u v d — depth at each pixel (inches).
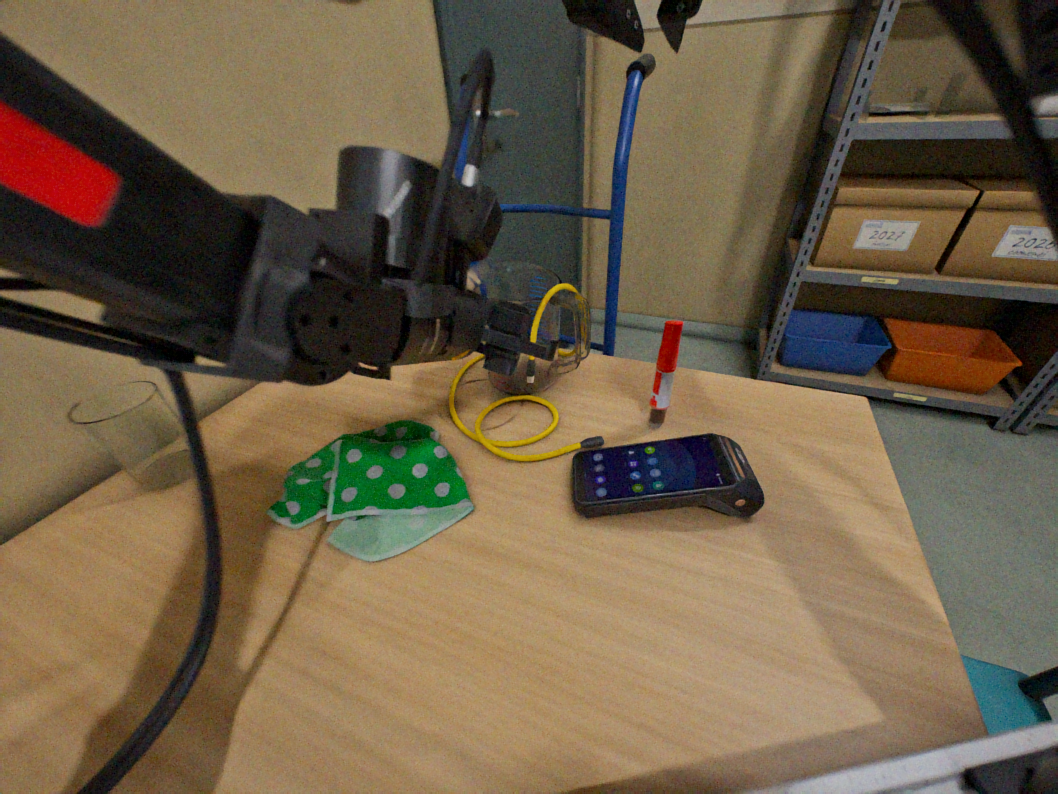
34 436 16.17
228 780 9.81
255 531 15.50
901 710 10.30
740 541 14.25
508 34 41.35
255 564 14.39
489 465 17.69
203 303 5.59
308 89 23.58
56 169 4.11
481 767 9.79
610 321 33.18
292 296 6.35
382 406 21.41
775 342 63.32
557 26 50.99
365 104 27.33
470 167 11.36
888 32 41.43
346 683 11.33
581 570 13.66
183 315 5.36
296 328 6.31
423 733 10.36
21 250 4.03
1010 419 57.47
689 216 72.43
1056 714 33.09
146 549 15.08
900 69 53.44
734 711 10.44
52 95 3.96
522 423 19.82
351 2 24.99
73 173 4.22
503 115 38.73
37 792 9.79
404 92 30.25
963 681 10.73
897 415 62.46
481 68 7.27
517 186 49.43
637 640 11.87
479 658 11.68
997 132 42.65
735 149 64.59
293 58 22.48
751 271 73.85
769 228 69.01
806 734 10.01
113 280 4.65
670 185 70.76
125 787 9.79
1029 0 4.31
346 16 24.87
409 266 8.76
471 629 12.32
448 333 10.75
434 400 21.63
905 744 9.78
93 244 4.43
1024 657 36.35
